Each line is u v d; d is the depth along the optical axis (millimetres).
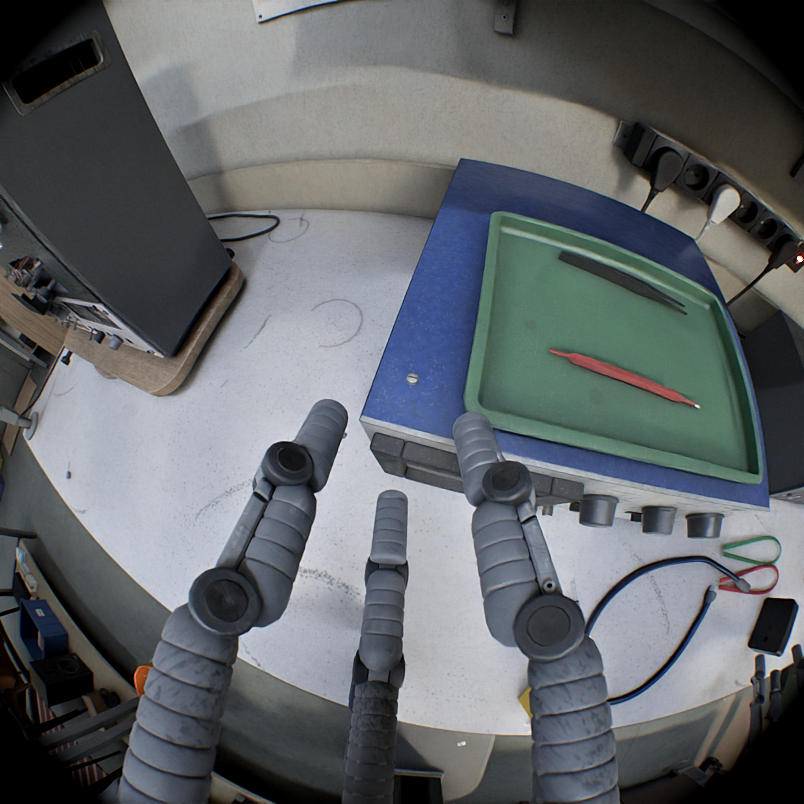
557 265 183
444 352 160
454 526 256
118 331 258
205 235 287
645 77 132
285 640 212
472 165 263
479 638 208
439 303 175
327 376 328
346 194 439
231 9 135
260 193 462
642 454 112
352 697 151
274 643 210
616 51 123
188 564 242
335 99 290
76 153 96
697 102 117
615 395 140
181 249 260
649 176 244
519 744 547
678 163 176
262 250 439
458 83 239
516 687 180
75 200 118
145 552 244
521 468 76
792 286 196
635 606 198
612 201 240
